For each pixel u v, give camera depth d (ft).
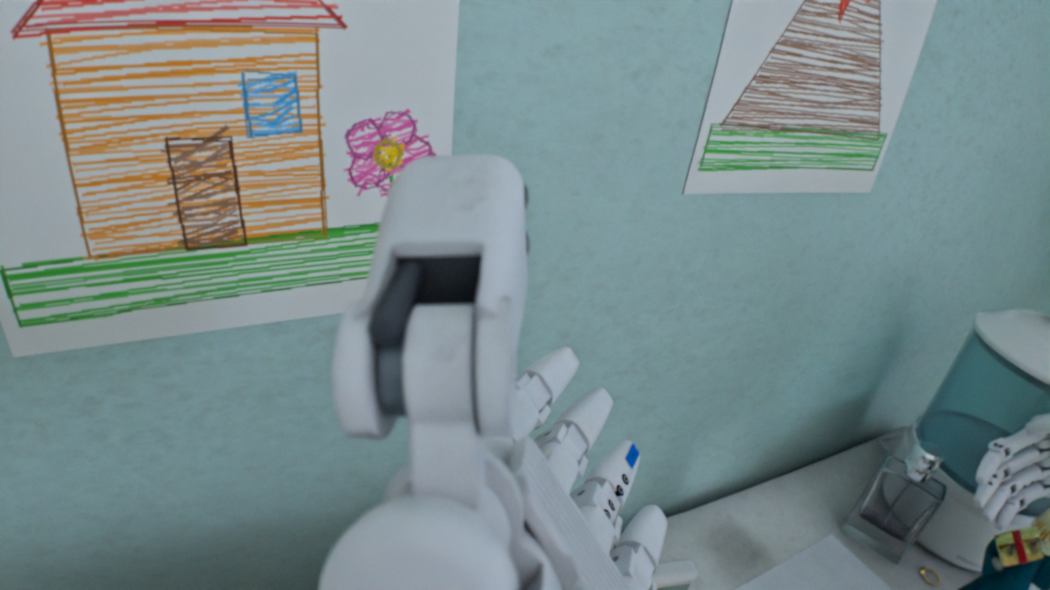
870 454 2.141
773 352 1.642
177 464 0.962
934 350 2.244
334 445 1.096
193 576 1.098
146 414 0.893
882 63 1.263
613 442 1.501
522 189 0.259
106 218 0.732
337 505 1.176
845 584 1.562
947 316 2.143
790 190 1.325
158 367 0.866
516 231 0.230
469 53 0.852
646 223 1.177
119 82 0.665
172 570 1.067
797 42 1.119
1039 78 1.660
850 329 1.796
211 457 0.987
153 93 0.690
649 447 1.590
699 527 1.707
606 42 0.941
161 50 0.671
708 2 0.988
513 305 0.210
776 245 1.406
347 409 0.177
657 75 1.016
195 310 0.849
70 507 0.904
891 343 2.000
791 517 1.790
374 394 0.184
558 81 0.938
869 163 1.418
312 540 1.194
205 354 0.892
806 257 1.490
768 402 1.774
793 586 1.541
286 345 0.950
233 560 1.124
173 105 0.707
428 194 0.231
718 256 1.327
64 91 0.640
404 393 0.177
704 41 1.024
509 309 0.185
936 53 1.344
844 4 1.126
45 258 0.716
